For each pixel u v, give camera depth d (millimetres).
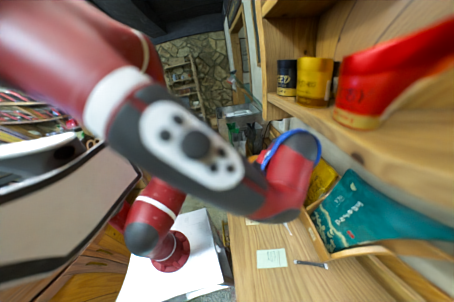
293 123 691
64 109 85
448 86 173
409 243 208
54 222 161
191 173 114
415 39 103
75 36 78
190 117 120
